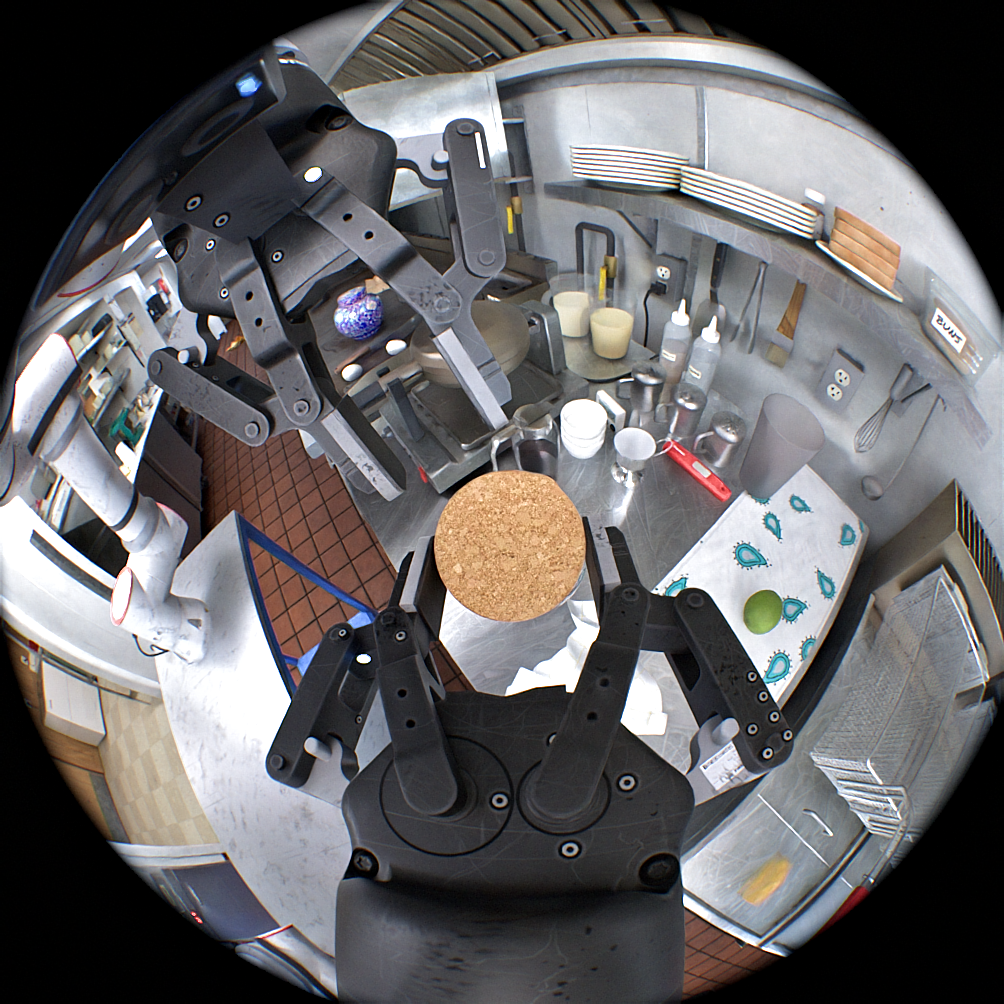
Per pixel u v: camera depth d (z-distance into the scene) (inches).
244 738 14.93
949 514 8.15
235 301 2.47
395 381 20.03
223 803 11.68
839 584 16.69
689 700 3.31
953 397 4.99
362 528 67.23
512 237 38.47
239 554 22.75
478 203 2.87
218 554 23.06
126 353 61.03
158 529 15.53
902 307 7.93
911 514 14.96
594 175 15.79
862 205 6.18
